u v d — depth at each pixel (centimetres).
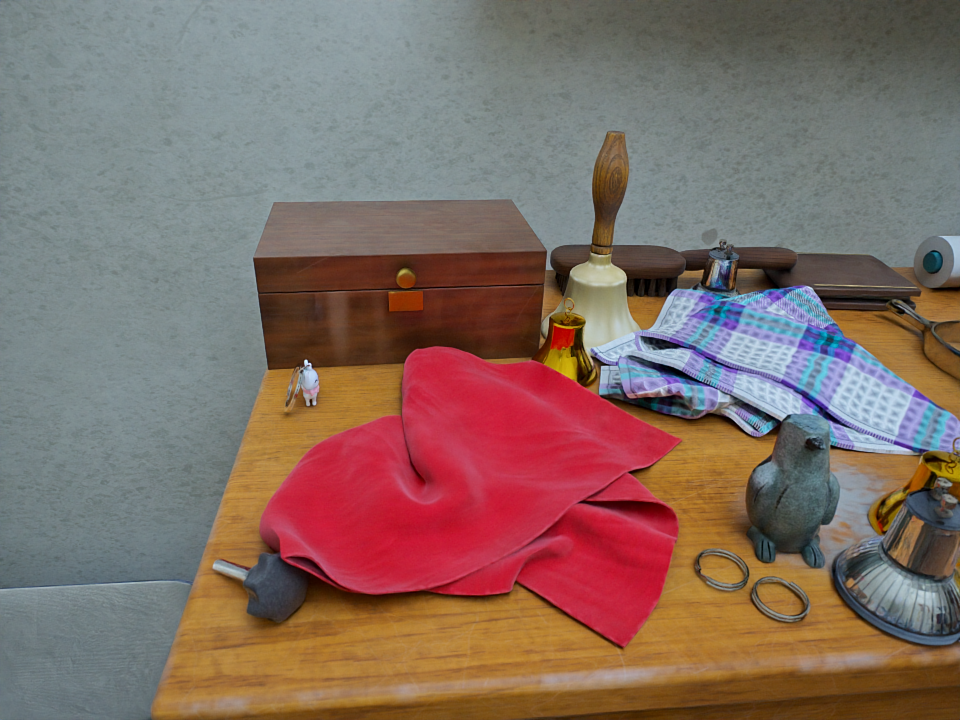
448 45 60.0
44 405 72.9
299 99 60.8
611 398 47.3
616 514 36.2
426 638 29.6
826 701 33.7
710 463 41.2
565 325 47.1
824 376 45.8
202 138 61.6
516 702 28.1
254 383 74.2
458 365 46.5
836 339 48.3
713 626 30.6
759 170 68.3
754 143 67.0
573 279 52.9
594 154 65.9
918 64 64.9
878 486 39.8
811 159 68.3
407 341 49.9
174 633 79.9
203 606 30.7
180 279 67.7
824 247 73.2
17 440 74.6
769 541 34.6
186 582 76.4
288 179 64.1
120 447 76.3
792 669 29.1
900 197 71.3
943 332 55.9
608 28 60.6
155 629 79.5
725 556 34.3
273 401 45.7
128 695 83.6
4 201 62.5
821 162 68.6
